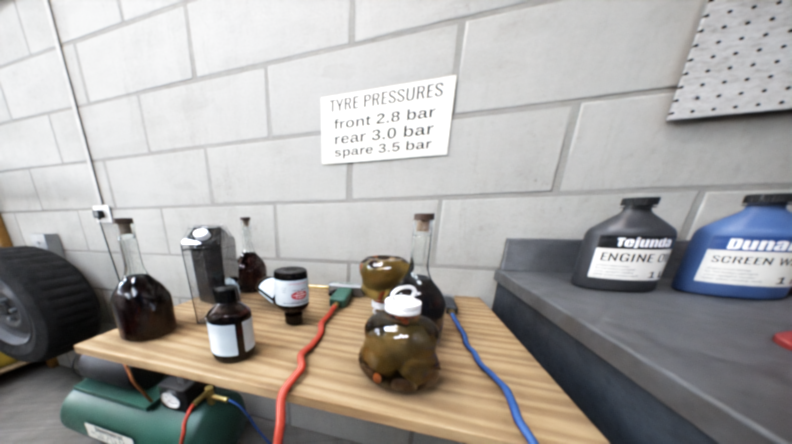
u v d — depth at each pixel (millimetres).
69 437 1009
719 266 398
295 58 647
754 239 372
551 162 551
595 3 466
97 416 798
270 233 816
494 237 625
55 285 970
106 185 976
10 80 970
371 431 926
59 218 1120
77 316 1017
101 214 994
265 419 1086
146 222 968
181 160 839
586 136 522
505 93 541
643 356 242
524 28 504
